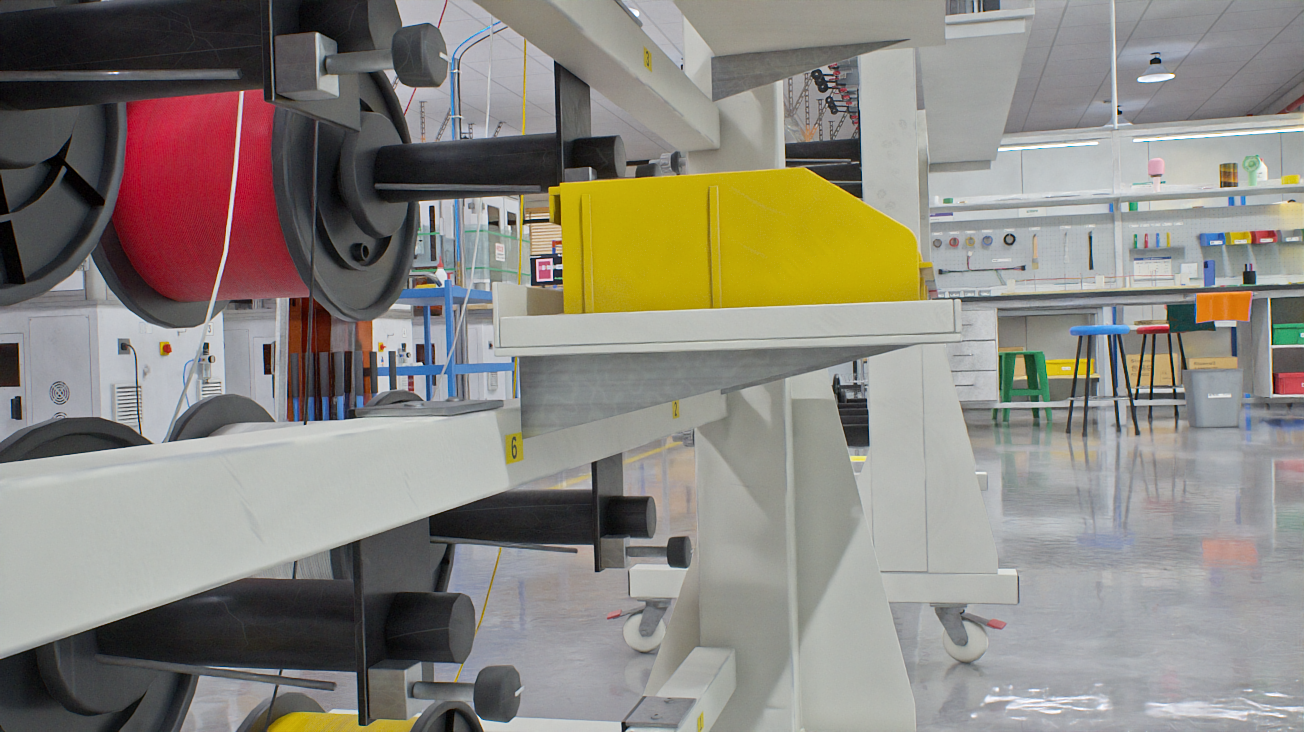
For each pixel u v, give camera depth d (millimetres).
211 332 6232
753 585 1145
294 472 385
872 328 503
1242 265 7102
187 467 331
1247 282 6999
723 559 1151
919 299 516
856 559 1165
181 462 329
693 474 5148
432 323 9954
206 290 870
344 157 825
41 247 572
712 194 534
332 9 469
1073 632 2163
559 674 1985
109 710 571
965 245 7473
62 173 578
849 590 1167
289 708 1037
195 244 828
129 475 308
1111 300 6926
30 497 274
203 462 338
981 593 1958
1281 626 2161
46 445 572
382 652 528
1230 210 7112
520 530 888
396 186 835
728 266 535
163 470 321
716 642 1155
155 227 828
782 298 529
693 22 988
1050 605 2389
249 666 553
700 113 1052
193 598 554
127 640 557
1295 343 6729
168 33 480
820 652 1175
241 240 819
